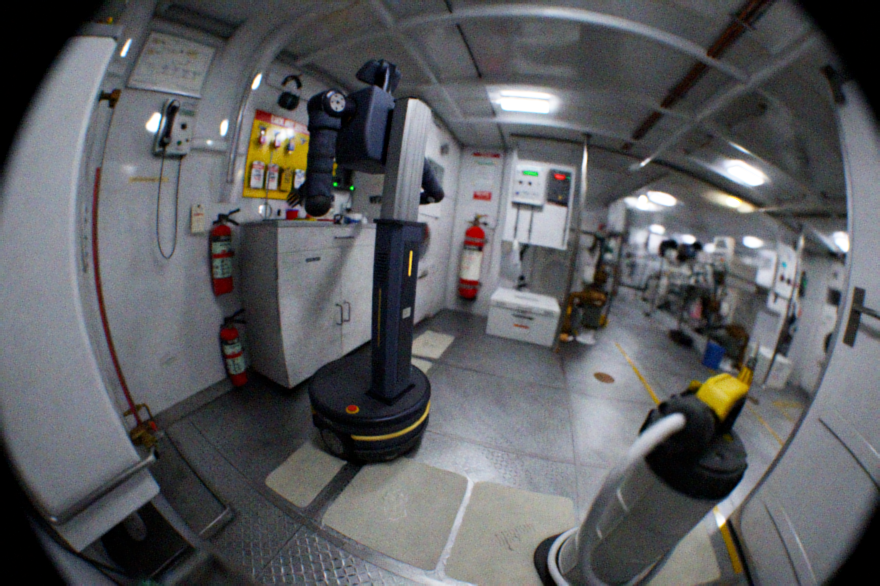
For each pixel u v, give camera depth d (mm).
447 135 2208
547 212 2407
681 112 887
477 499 840
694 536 502
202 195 810
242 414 1021
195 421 853
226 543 426
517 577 529
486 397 1528
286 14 518
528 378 1791
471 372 1805
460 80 1255
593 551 420
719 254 2221
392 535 657
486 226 2833
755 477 631
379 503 773
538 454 1088
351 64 1081
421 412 1037
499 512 784
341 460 934
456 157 2568
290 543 530
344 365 1182
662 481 318
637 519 348
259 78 798
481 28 761
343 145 729
